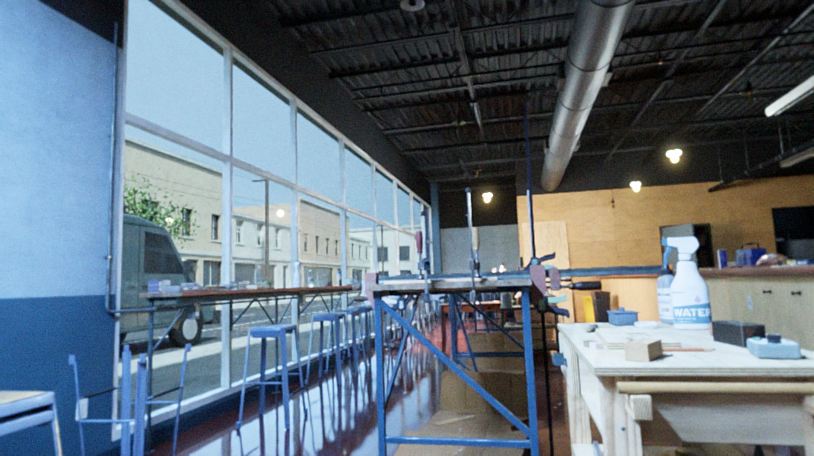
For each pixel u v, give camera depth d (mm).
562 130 7132
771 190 10878
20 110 2643
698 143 10278
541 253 11759
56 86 2862
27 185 2655
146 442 3275
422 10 5642
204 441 3483
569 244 11705
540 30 6212
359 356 7352
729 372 865
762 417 905
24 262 2613
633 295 8268
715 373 870
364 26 5943
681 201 11260
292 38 6089
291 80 5986
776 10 6007
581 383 1305
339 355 5352
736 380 921
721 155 11178
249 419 4027
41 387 2662
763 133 11034
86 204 3013
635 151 11597
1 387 2459
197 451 3271
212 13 4445
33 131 2707
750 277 4037
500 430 3441
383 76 7483
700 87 8314
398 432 3522
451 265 15336
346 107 7949
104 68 3212
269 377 5055
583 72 5092
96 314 3035
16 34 2647
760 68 7717
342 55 6751
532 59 7096
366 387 5110
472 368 5951
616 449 919
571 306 11405
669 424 938
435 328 11357
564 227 11742
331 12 5622
